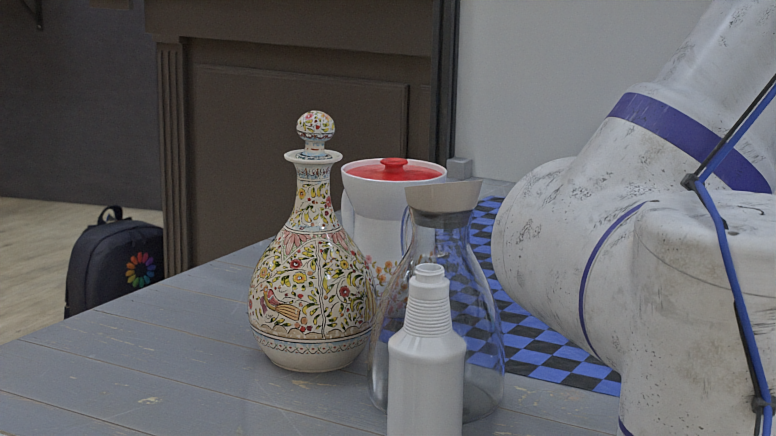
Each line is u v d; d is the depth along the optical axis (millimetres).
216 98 2869
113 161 5056
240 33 2764
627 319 866
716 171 953
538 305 1010
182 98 2909
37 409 1192
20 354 1336
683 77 991
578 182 992
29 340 1380
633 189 956
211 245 2982
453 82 2241
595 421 1191
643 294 843
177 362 1323
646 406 851
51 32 4971
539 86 2171
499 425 1178
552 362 1343
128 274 3225
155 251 3286
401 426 1044
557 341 1409
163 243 3303
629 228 905
